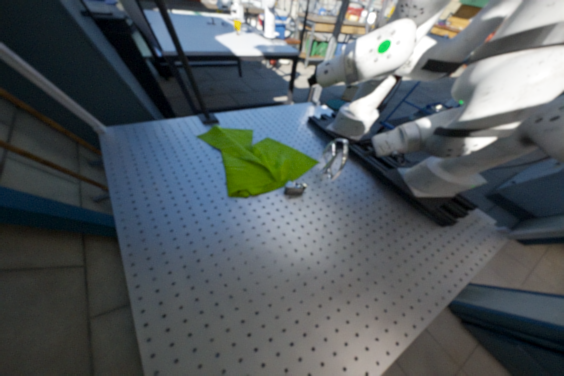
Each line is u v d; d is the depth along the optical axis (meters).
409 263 0.343
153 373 0.211
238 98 2.293
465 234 0.405
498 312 0.800
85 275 0.543
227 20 1.948
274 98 2.429
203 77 2.553
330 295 0.289
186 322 0.244
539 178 1.357
